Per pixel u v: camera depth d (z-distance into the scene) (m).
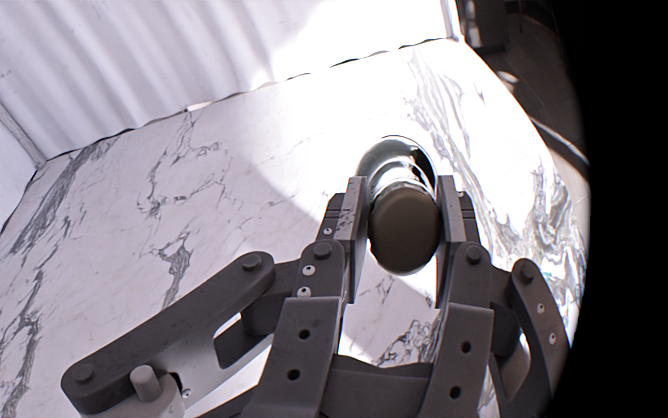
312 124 0.594
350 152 0.492
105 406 0.075
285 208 0.520
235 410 0.055
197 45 0.774
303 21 0.621
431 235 0.061
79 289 0.687
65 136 1.103
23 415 0.538
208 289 0.087
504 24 0.578
